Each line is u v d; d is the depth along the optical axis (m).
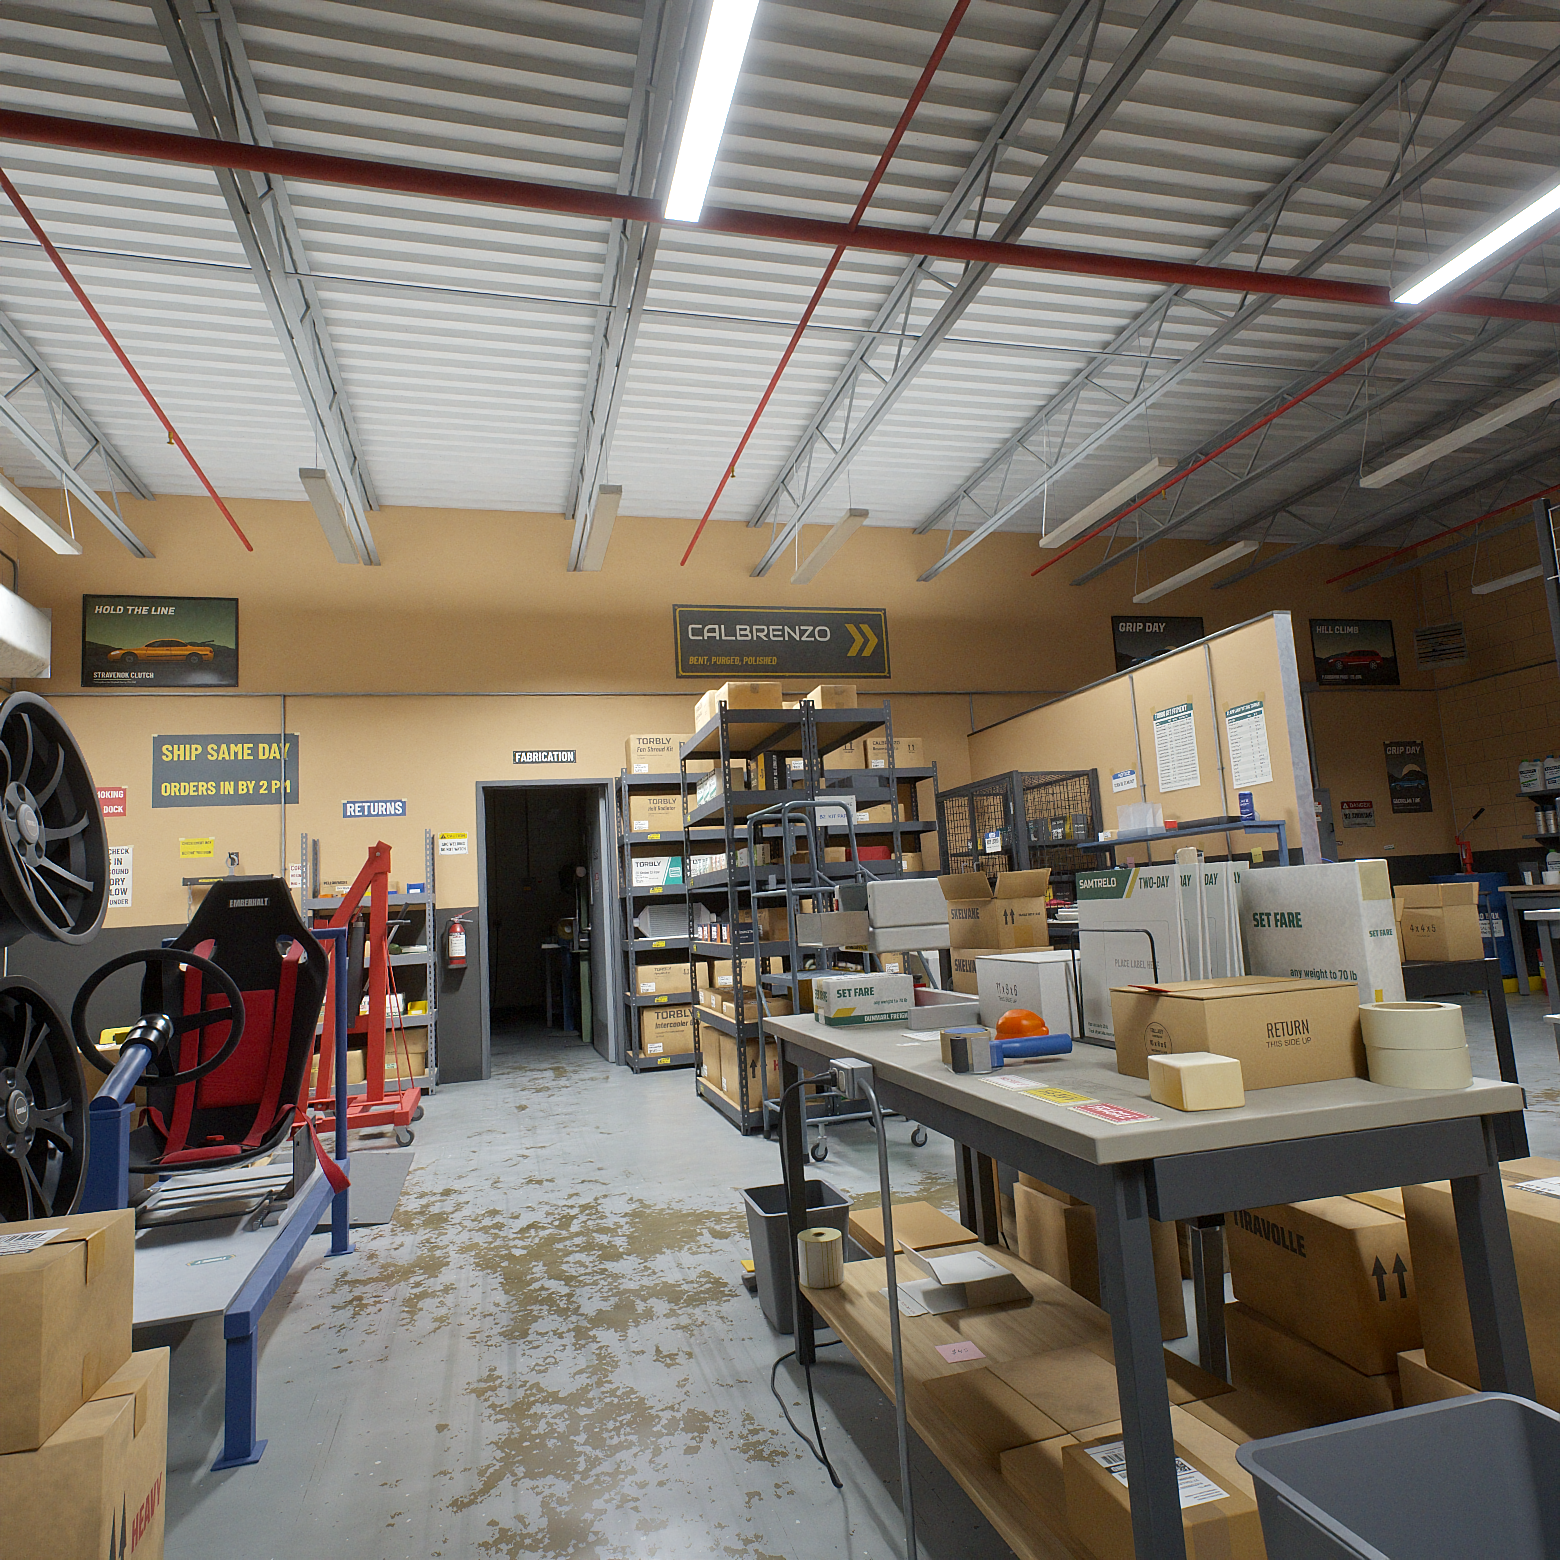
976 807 7.769
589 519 6.849
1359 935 1.435
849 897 3.112
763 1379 2.362
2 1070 1.773
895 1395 1.688
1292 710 5.130
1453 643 9.128
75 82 3.814
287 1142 5.454
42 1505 1.218
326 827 7.156
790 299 5.326
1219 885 1.682
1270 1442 1.059
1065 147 3.718
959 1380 1.786
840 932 2.836
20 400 5.869
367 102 3.939
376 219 4.541
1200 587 9.342
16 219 4.441
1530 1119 4.382
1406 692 9.785
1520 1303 1.269
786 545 7.561
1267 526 9.166
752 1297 2.859
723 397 6.307
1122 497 5.883
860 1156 4.363
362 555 7.264
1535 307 4.827
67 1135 1.935
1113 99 3.513
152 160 4.156
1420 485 7.308
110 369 5.601
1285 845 5.094
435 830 7.340
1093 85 4.080
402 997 6.830
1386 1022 1.318
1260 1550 1.213
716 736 5.834
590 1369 2.471
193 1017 2.554
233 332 5.324
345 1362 2.610
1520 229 3.667
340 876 6.941
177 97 3.897
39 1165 1.914
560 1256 3.310
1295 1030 1.367
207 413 6.110
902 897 2.847
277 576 7.297
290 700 7.208
